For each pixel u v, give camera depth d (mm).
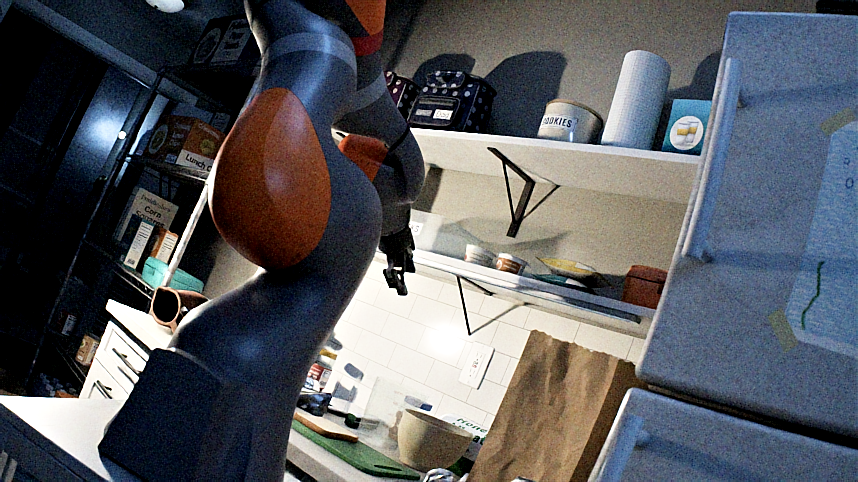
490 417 1520
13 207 5202
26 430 628
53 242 5481
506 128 1910
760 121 628
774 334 528
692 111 1285
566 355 1006
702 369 571
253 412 710
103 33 4294
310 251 754
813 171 558
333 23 939
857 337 456
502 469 982
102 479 594
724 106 610
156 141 2704
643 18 1699
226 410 680
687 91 1509
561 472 908
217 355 716
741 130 643
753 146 625
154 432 653
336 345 2001
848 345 461
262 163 726
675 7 1630
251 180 720
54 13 4035
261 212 717
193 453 637
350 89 897
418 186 1218
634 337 1348
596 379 942
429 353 1742
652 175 1334
